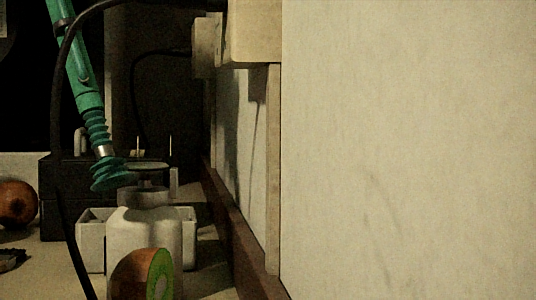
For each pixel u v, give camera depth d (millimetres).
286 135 447
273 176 469
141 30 1534
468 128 175
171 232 576
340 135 306
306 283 385
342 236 304
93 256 686
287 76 442
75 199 832
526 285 147
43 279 669
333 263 321
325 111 335
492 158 162
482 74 167
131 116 1545
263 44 460
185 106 1556
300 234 401
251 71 634
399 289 229
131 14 1529
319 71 348
